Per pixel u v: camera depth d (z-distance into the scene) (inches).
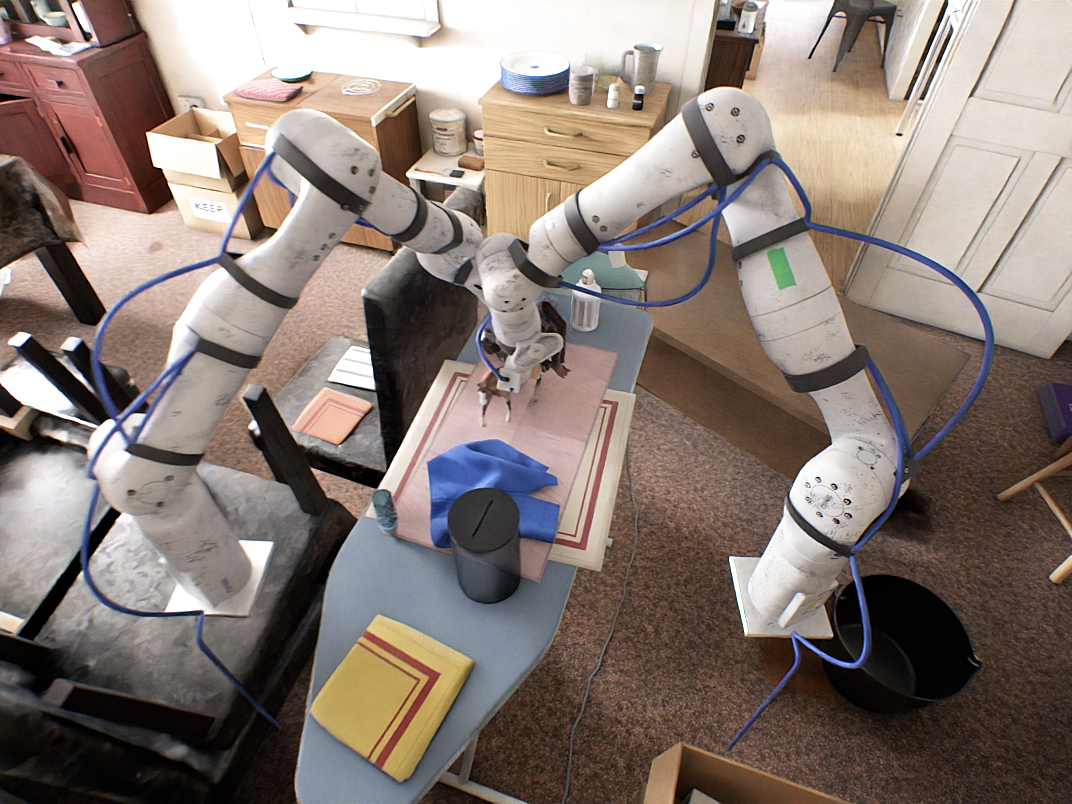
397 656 34.64
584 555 39.26
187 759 45.48
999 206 92.06
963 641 62.17
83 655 46.38
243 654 45.71
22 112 123.45
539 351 38.04
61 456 59.03
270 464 72.83
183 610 36.37
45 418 59.96
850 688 63.69
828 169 148.71
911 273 104.44
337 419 68.03
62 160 131.58
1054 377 99.62
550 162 97.61
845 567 76.72
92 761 32.62
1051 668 68.06
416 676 33.88
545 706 65.76
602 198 28.35
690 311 83.51
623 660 69.05
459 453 43.66
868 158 152.72
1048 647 69.67
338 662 34.72
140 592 48.77
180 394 27.10
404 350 51.49
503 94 95.25
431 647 34.98
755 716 40.39
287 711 65.46
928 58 147.99
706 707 65.61
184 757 45.57
